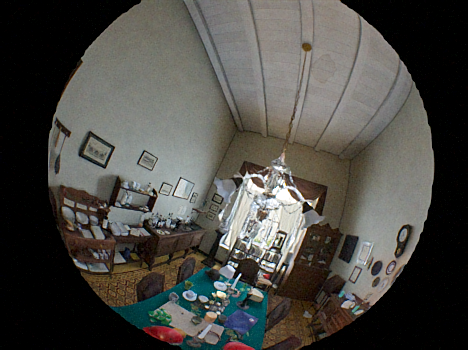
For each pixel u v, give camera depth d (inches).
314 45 52.12
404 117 40.68
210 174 158.20
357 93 65.13
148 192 74.81
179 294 35.19
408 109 33.01
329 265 93.56
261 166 154.05
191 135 107.86
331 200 130.03
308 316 50.55
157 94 65.25
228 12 46.55
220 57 86.94
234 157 174.13
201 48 77.43
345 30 29.87
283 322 46.60
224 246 139.07
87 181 37.78
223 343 13.22
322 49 51.91
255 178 149.31
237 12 45.78
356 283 44.18
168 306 25.03
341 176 136.07
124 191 62.11
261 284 99.01
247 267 85.55
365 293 26.98
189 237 109.60
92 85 26.52
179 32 53.49
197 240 126.74
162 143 82.48
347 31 29.60
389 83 37.84
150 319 13.26
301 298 80.91
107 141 46.04
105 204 46.61
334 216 122.92
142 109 60.10
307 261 101.65
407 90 25.18
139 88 52.76
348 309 22.06
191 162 118.82
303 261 102.68
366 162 99.95
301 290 85.34
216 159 161.17
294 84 88.63
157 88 63.38
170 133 86.38
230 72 100.10
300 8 30.98
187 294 35.69
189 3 35.97
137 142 64.19
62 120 15.35
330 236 105.19
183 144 102.34
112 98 40.72
